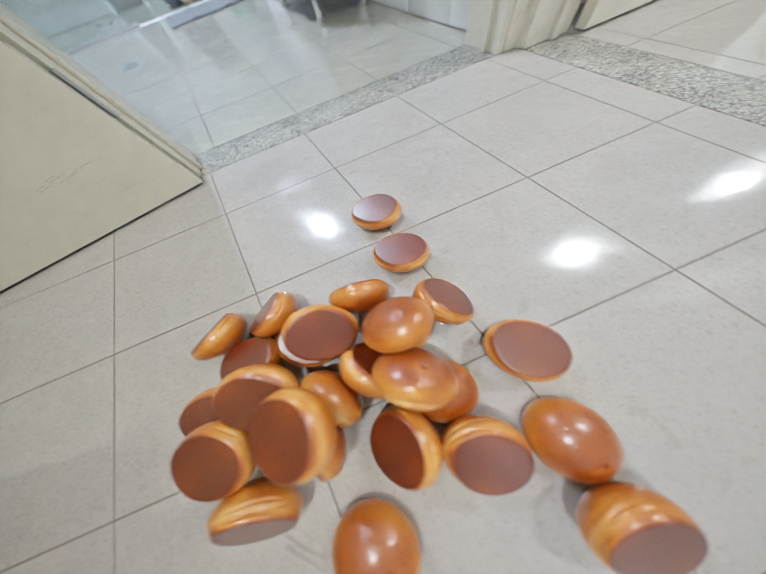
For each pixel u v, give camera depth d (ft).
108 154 1.584
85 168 1.575
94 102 1.446
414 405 0.690
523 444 0.782
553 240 1.278
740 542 0.723
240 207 1.860
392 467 0.828
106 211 1.833
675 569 0.646
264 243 1.636
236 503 0.782
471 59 2.266
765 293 1.003
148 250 1.813
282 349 1.050
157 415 1.216
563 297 1.136
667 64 1.758
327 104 2.347
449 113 1.943
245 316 1.395
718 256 1.100
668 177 1.332
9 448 1.273
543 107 1.779
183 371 1.303
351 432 1.033
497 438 0.778
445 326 1.170
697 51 1.767
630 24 2.078
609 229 1.255
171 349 1.380
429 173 1.670
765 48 1.661
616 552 0.633
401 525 0.805
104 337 1.504
